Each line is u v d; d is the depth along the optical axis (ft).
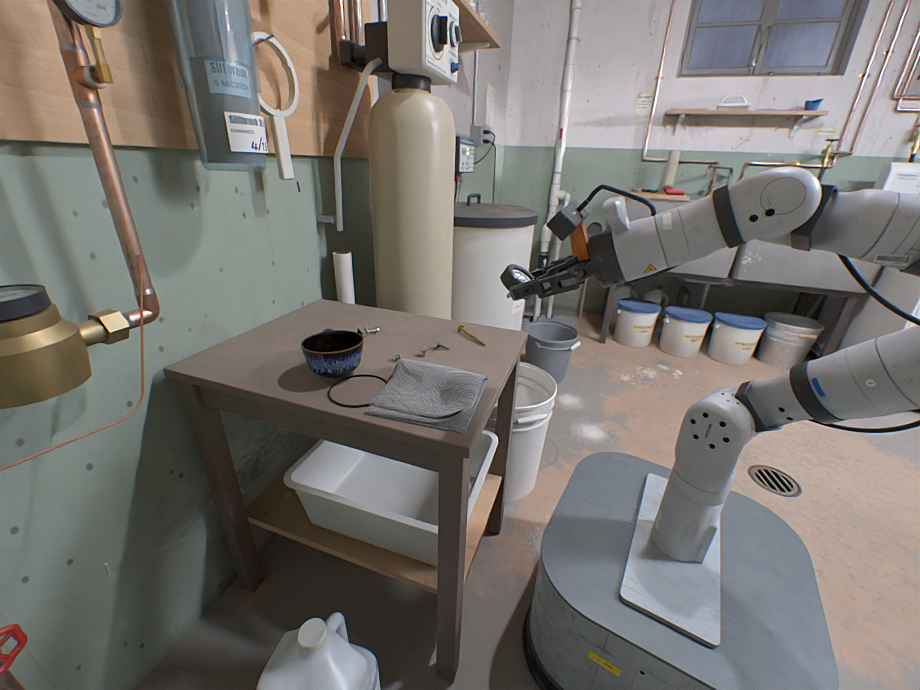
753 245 6.251
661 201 6.431
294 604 2.994
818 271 6.098
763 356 7.263
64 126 1.666
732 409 1.947
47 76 1.587
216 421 2.474
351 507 2.450
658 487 2.891
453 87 5.628
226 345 2.548
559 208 8.892
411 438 1.791
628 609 2.097
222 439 2.540
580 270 1.693
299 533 2.767
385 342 2.682
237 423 2.918
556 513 2.681
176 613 2.669
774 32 6.870
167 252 2.230
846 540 3.694
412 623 2.902
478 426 1.846
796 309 7.714
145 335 2.190
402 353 2.534
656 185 8.093
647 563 2.318
